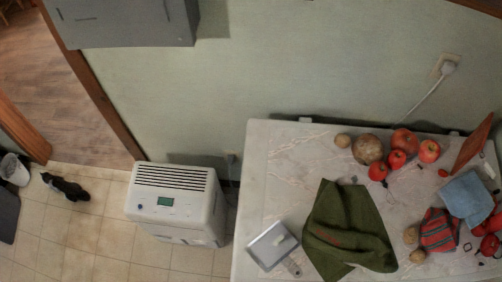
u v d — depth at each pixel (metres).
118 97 1.125
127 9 0.630
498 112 0.967
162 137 1.374
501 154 0.993
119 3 0.613
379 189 0.921
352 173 0.945
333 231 0.828
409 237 0.810
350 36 0.790
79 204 1.763
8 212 1.576
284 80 0.976
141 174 1.264
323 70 0.918
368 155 0.918
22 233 1.647
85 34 0.702
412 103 1.004
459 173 0.938
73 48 0.747
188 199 1.218
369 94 0.992
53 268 1.564
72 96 2.137
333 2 0.702
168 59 0.929
